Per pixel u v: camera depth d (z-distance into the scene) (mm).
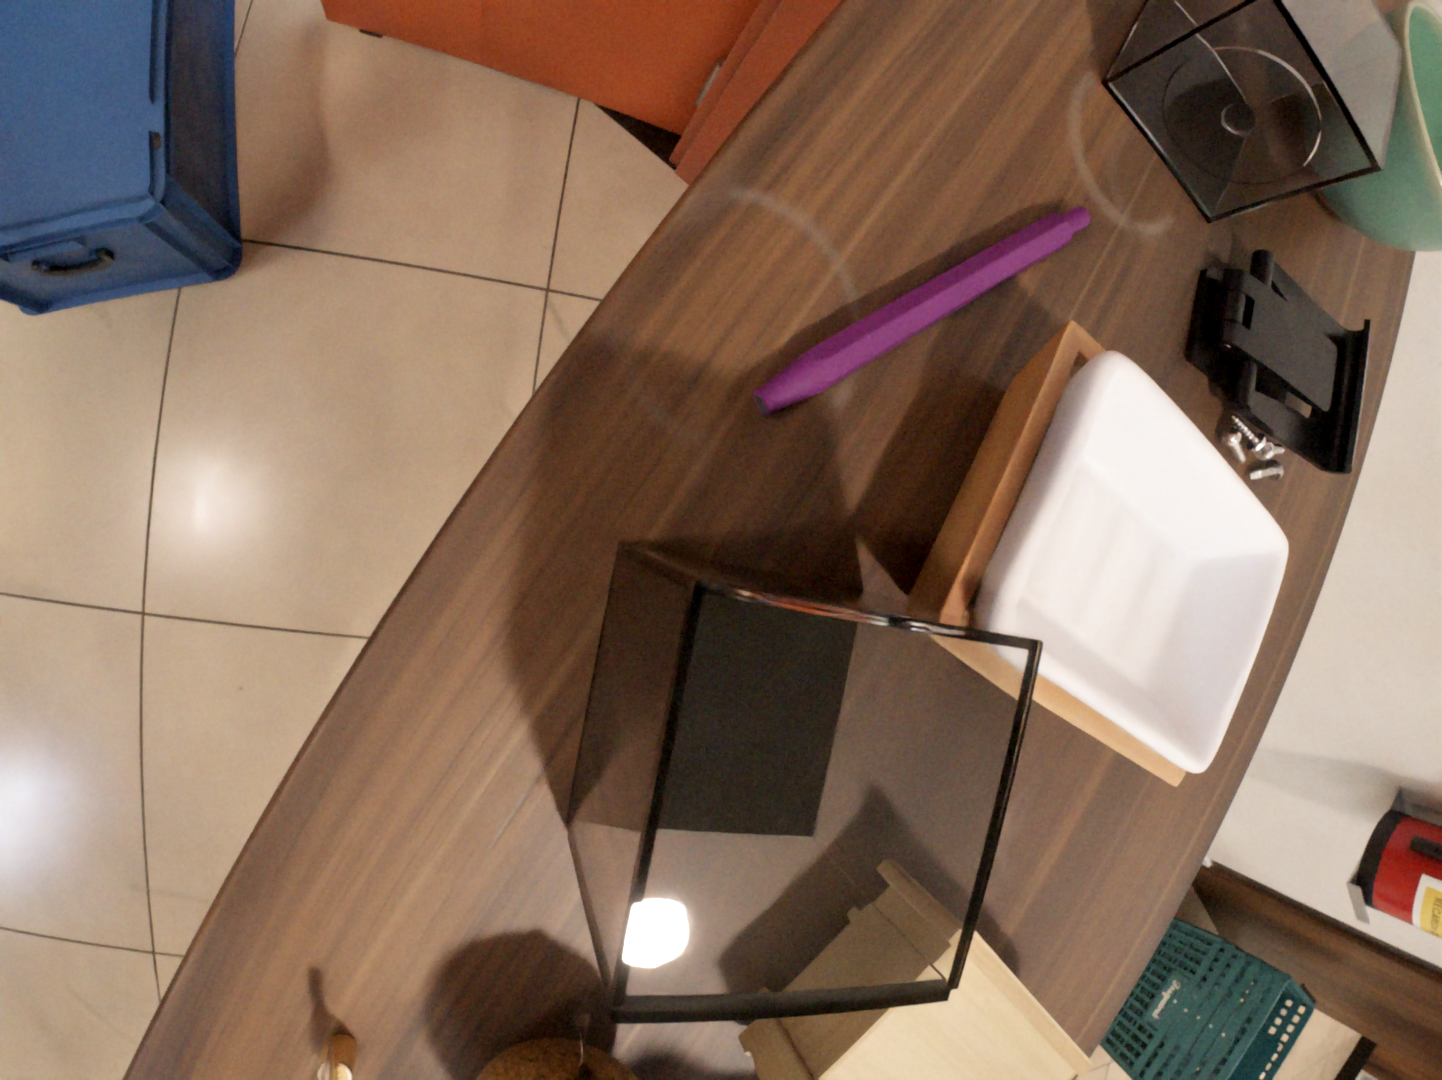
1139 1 246
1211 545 222
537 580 179
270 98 992
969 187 218
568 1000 186
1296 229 285
